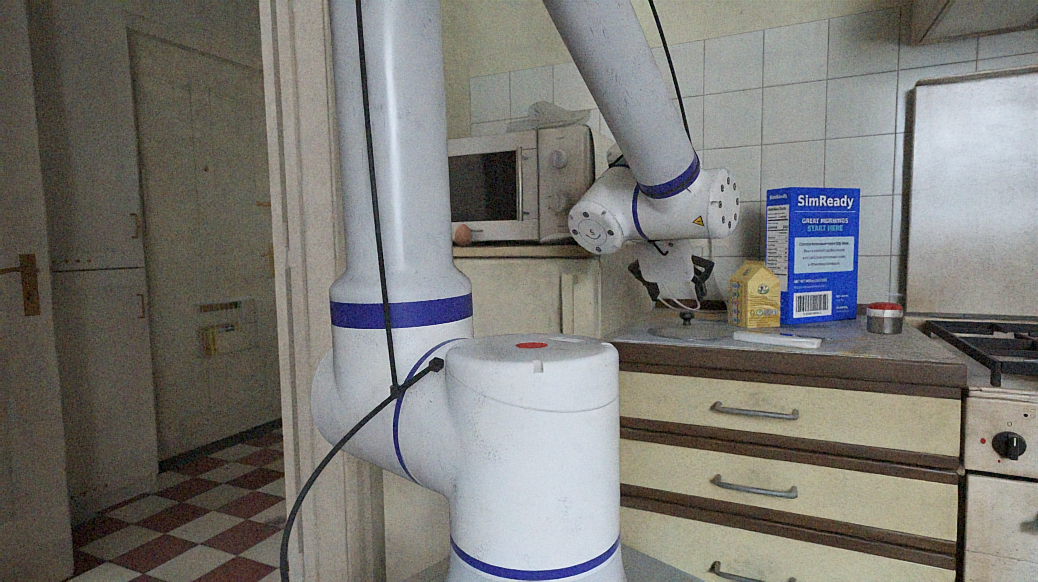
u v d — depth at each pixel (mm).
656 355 1079
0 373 1741
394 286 561
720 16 1537
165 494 2542
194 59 3049
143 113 2815
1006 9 1155
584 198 885
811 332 1177
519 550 448
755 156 1527
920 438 928
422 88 575
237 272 3302
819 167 1466
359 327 567
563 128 1274
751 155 1531
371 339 564
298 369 1402
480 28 1844
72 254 2266
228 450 3067
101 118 2349
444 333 583
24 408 1787
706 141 1577
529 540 447
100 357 2359
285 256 1407
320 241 1339
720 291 1554
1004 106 1261
